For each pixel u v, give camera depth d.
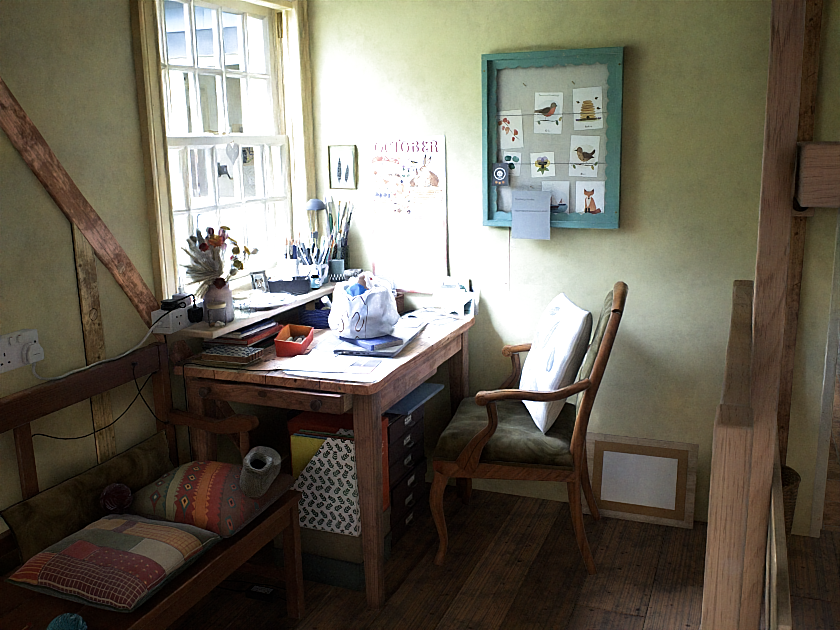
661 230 2.941
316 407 2.382
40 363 2.164
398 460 2.956
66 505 2.115
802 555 2.831
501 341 3.260
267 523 2.288
